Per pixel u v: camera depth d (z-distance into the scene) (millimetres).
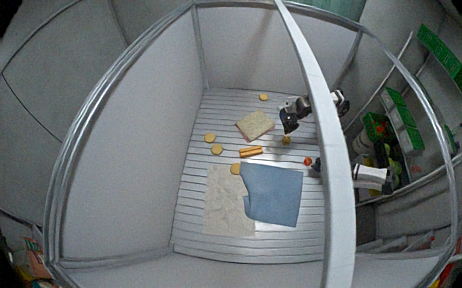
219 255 741
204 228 815
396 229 1025
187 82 912
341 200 147
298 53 286
